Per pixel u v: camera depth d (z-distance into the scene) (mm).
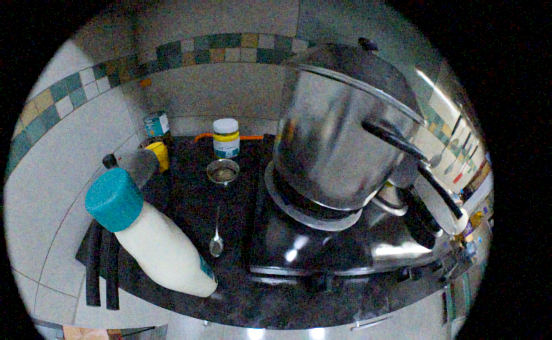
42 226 129
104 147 318
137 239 87
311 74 110
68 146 187
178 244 117
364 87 79
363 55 74
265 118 495
